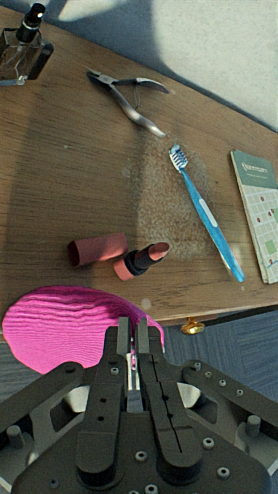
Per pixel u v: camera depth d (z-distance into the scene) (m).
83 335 0.193
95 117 0.325
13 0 0.261
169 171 0.393
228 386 0.132
